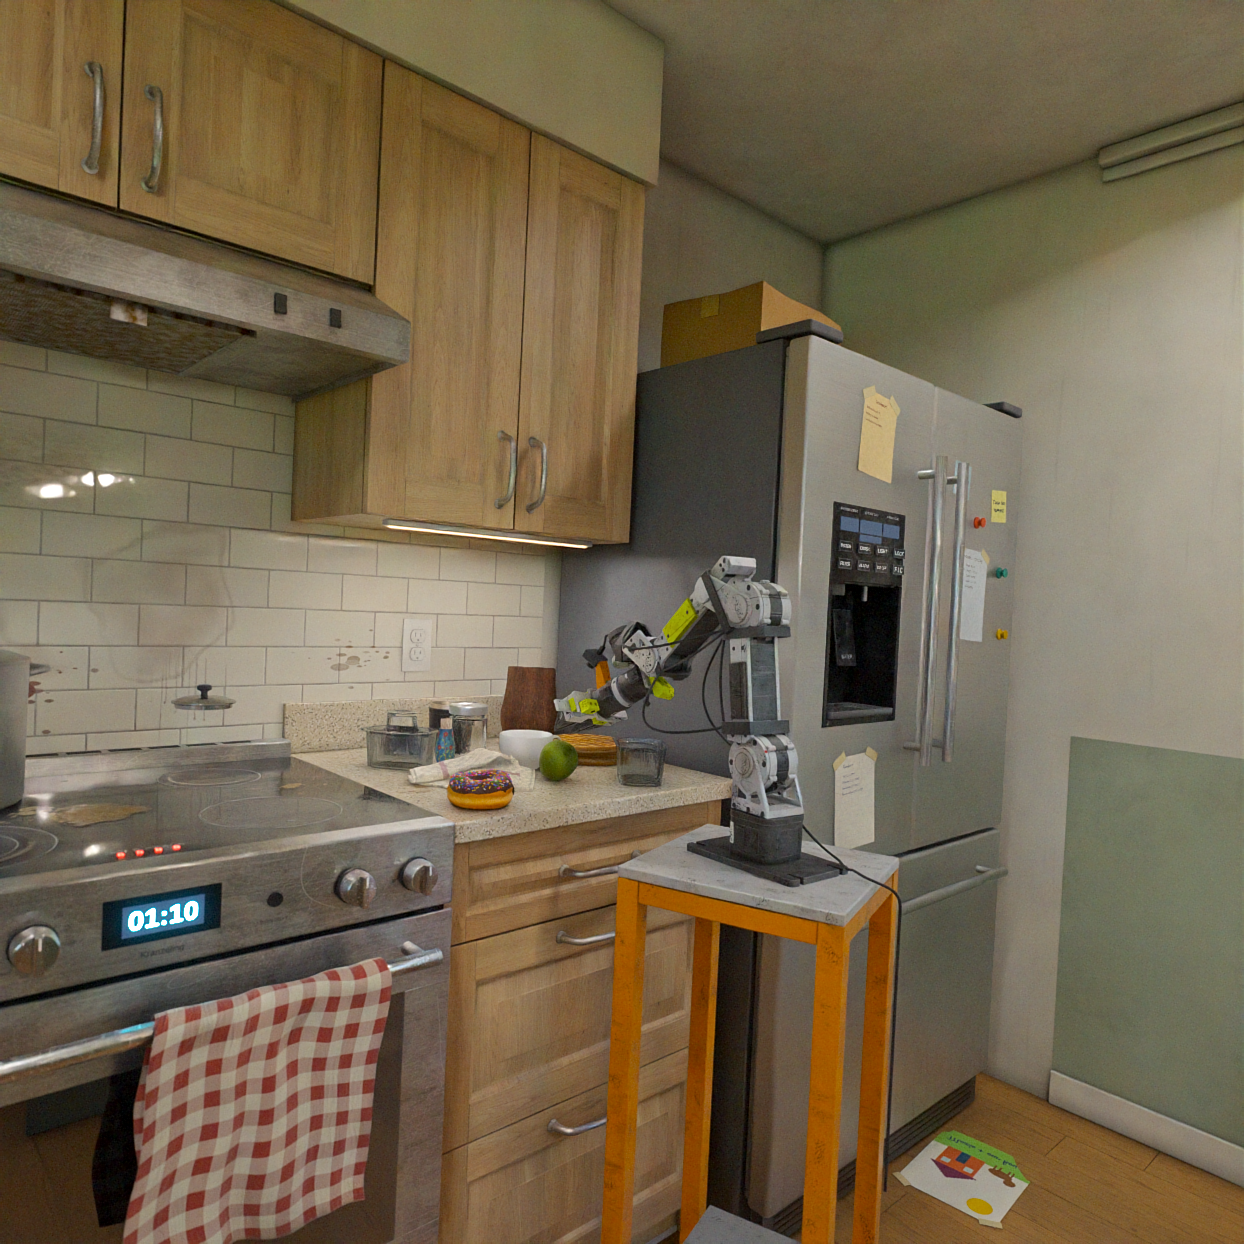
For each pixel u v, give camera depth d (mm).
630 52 1802
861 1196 1347
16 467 1416
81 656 1489
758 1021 1660
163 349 1363
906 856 1926
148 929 974
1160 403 2124
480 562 2014
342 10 1395
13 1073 841
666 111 2125
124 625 1531
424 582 1920
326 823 1199
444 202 1550
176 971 993
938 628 1838
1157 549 2122
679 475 1842
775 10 1751
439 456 1568
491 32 1579
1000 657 2173
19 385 1413
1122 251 2193
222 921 1028
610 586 1997
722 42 1857
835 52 1873
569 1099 1453
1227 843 2004
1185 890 2063
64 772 1427
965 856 2098
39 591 1445
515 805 1378
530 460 1700
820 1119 1096
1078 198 2274
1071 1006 2245
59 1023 918
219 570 1632
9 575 1416
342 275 1431
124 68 1210
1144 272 2156
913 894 1940
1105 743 2198
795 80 1978
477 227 1600
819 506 1638
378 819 1233
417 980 1203
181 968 1000
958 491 1897
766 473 1671
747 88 2016
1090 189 2252
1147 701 2131
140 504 1539
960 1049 2128
